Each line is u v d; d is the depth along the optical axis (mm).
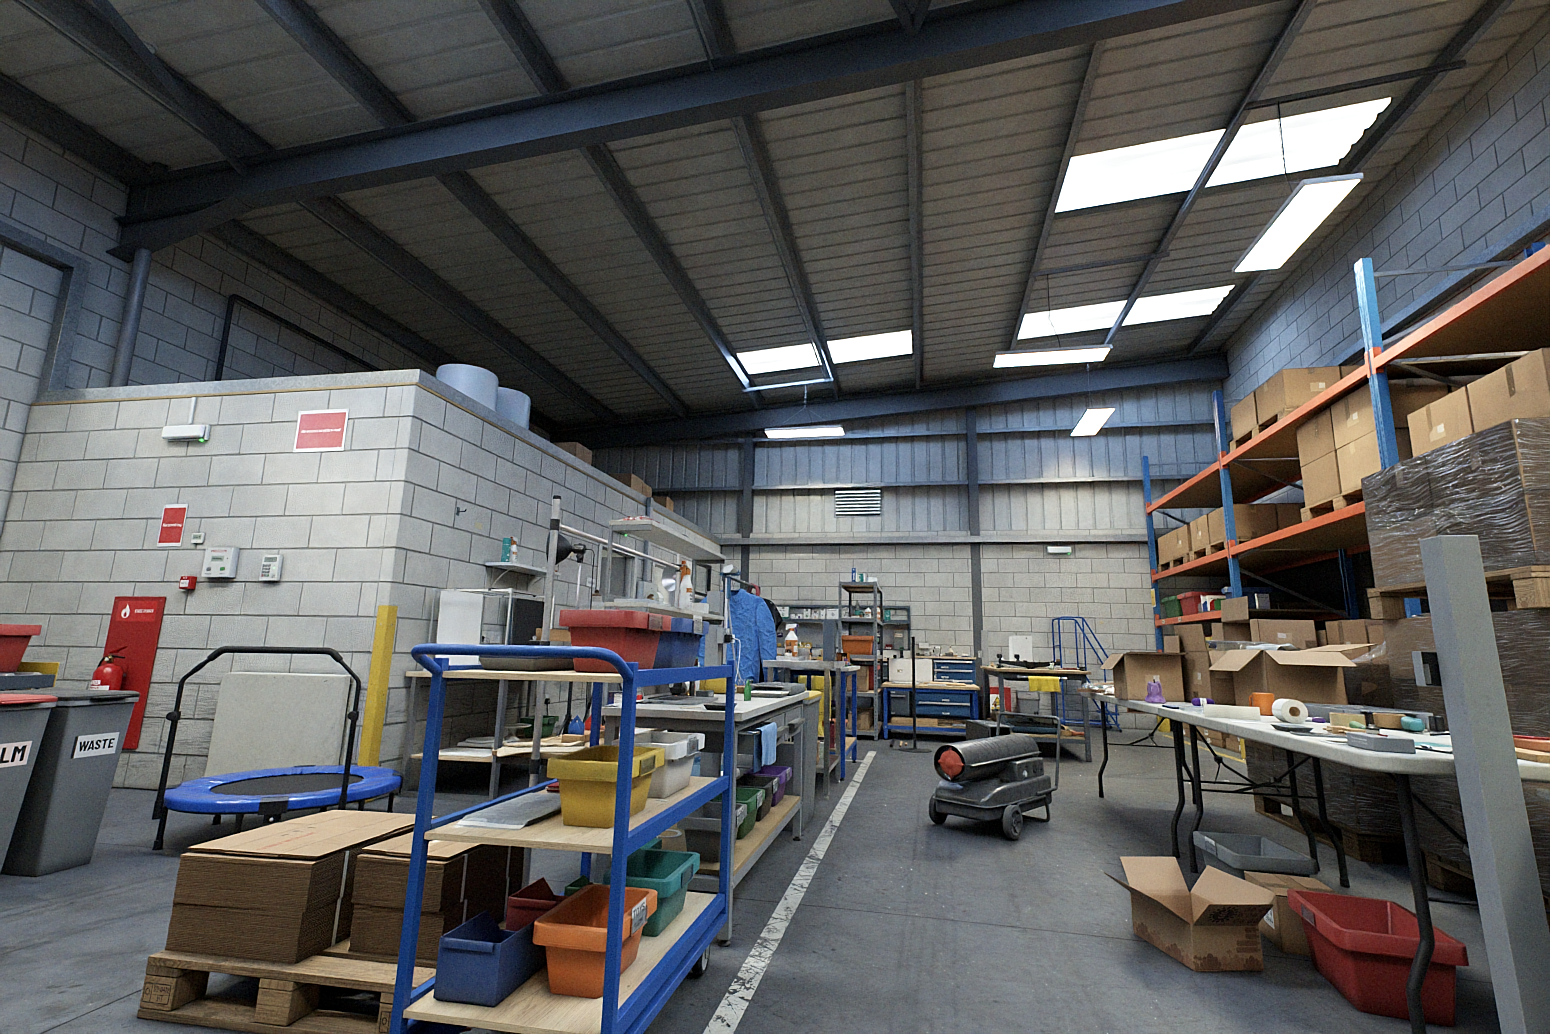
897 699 10470
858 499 12086
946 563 11384
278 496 4992
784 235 7525
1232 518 7921
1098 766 6661
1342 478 5936
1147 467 10842
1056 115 6224
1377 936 2088
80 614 5155
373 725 4507
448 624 5033
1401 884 3354
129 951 2317
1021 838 3927
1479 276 6129
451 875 1975
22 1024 1890
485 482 5685
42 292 5715
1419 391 5458
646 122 5319
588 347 10210
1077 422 10417
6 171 5528
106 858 3285
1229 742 8244
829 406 12185
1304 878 2747
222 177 6144
